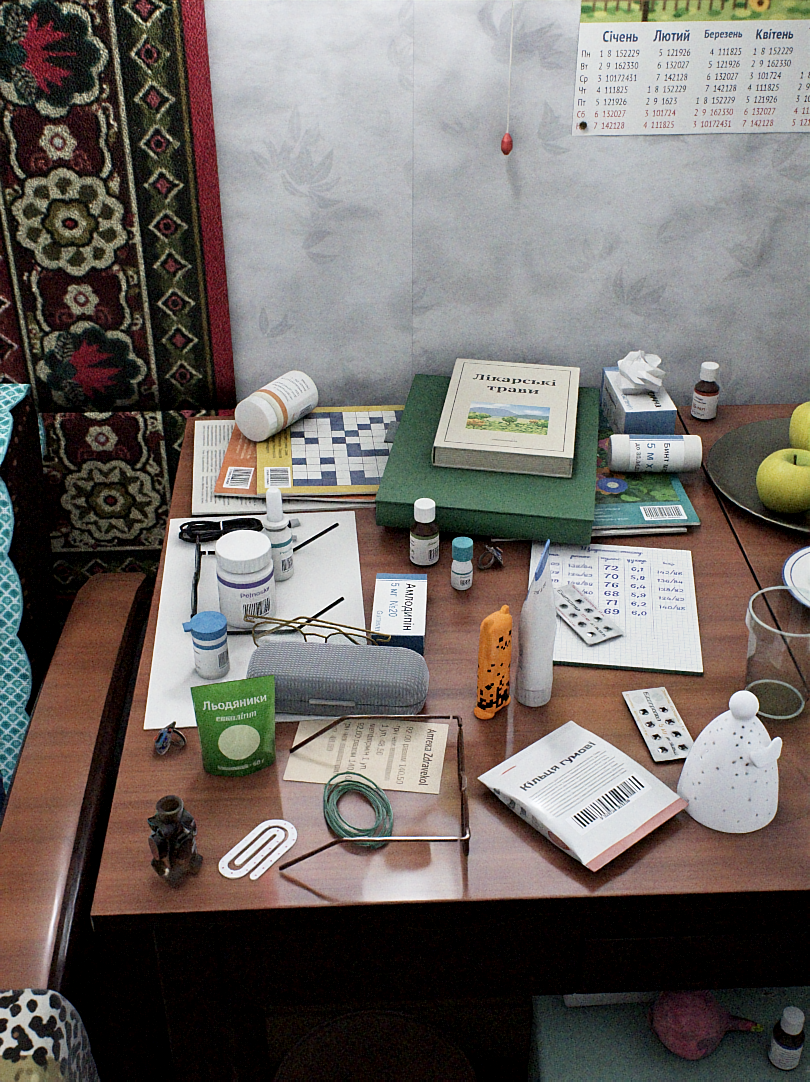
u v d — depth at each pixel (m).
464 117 1.461
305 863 1.010
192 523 1.388
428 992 1.097
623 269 1.570
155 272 1.532
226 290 1.548
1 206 1.481
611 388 1.559
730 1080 1.303
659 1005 1.311
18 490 1.447
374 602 1.253
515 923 1.055
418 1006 1.660
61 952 1.169
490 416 1.463
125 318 1.562
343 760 1.104
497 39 1.417
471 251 1.548
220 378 1.611
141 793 1.073
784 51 1.438
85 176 1.467
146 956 1.557
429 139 1.473
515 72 1.437
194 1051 1.119
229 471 1.477
